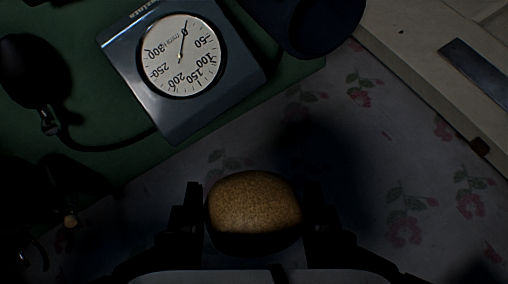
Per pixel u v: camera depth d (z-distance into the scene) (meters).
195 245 0.194
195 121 0.481
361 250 0.187
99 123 0.549
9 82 0.392
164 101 0.467
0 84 0.436
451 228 0.552
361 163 0.628
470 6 0.585
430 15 0.591
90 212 0.664
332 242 0.183
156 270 0.175
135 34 0.455
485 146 0.491
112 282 0.170
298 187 0.626
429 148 0.621
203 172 0.668
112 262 0.612
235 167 0.662
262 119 0.701
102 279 0.170
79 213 0.667
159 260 0.171
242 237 0.202
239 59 0.472
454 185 0.583
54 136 0.523
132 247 0.620
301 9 0.521
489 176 0.580
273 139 0.677
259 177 0.219
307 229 0.214
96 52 0.476
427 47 0.563
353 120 0.670
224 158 0.674
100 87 0.512
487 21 0.585
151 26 0.443
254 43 0.594
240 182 0.214
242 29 0.566
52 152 0.538
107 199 0.672
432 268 0.529
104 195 0.647
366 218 0.583
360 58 0.735
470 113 0.499
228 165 0.666
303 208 0.228
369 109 0.676
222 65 0.457
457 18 0.578
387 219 0.576
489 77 0.514
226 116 0.669
